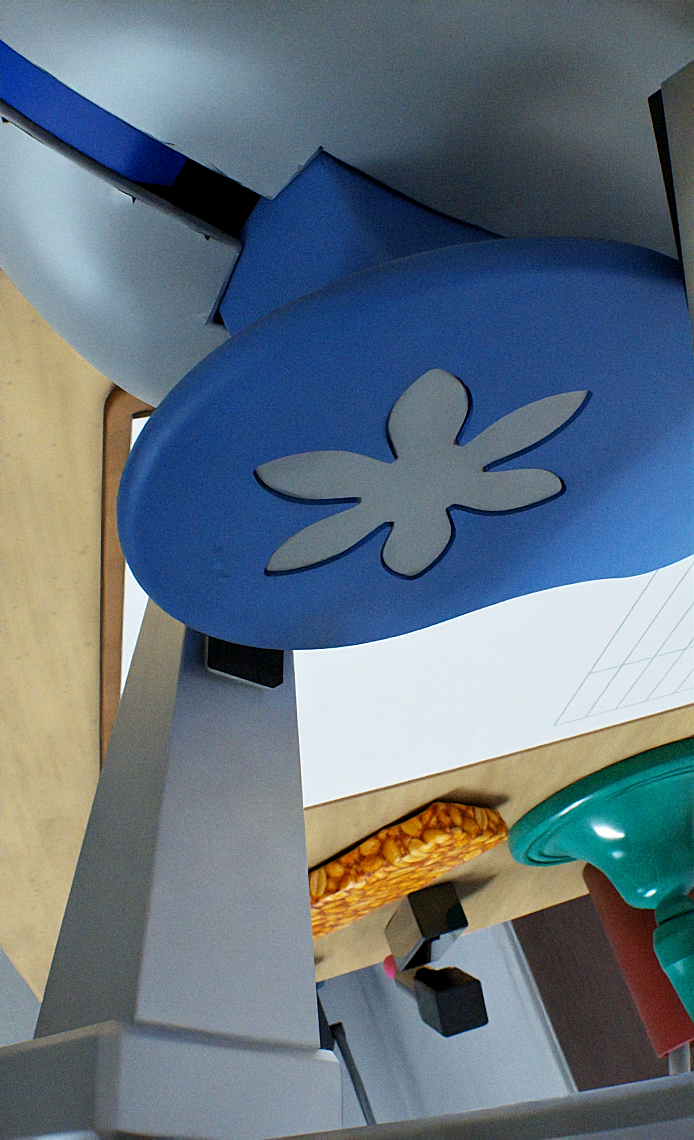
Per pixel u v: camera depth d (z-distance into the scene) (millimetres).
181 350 147
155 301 143
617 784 504
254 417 111
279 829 145
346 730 375
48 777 347
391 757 406
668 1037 589
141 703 148
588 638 377
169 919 131
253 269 138
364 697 359
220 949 134
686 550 170
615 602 361
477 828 477
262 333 105
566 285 107
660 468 141
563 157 132
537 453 128
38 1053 130
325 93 123
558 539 146
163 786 137
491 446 125
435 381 113
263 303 137
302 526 126
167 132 130
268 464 117
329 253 129
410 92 123
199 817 139
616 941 620
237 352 105
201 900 135
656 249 147
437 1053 2559
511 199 134
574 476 134
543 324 110
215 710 145
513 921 1785
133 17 122
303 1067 133
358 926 595
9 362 208
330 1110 133
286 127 126
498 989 1954
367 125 125
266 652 150
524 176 132
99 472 241
